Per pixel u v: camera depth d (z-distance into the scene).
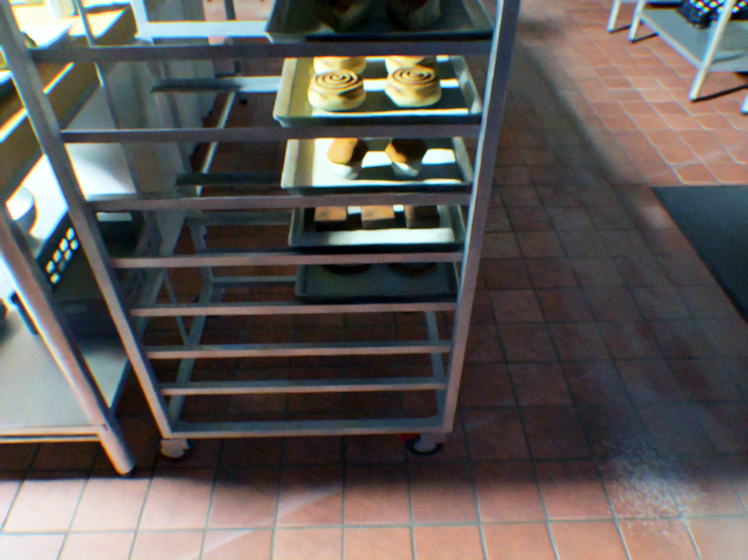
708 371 1.658
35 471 1.434
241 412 1.563
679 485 1.394
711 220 2.200
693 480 1.403
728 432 1.503
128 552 1.282
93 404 1.221
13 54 0.762
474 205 0.940
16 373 1.374
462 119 0.897
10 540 1.302
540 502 1.365
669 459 1.446
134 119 1.892
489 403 1.579
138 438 1.503
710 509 1.348
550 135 2.731
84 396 1.197
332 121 0.895
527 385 1.625
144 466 1.442
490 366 1.677
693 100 2.974
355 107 0.939
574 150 2.623
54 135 0.845
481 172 0.899
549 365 1.679
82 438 1.315
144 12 1.227
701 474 1.415
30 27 1.172
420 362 1.690
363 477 1.417
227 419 1.548
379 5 0.967
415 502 1.367
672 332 1.773
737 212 2.239
